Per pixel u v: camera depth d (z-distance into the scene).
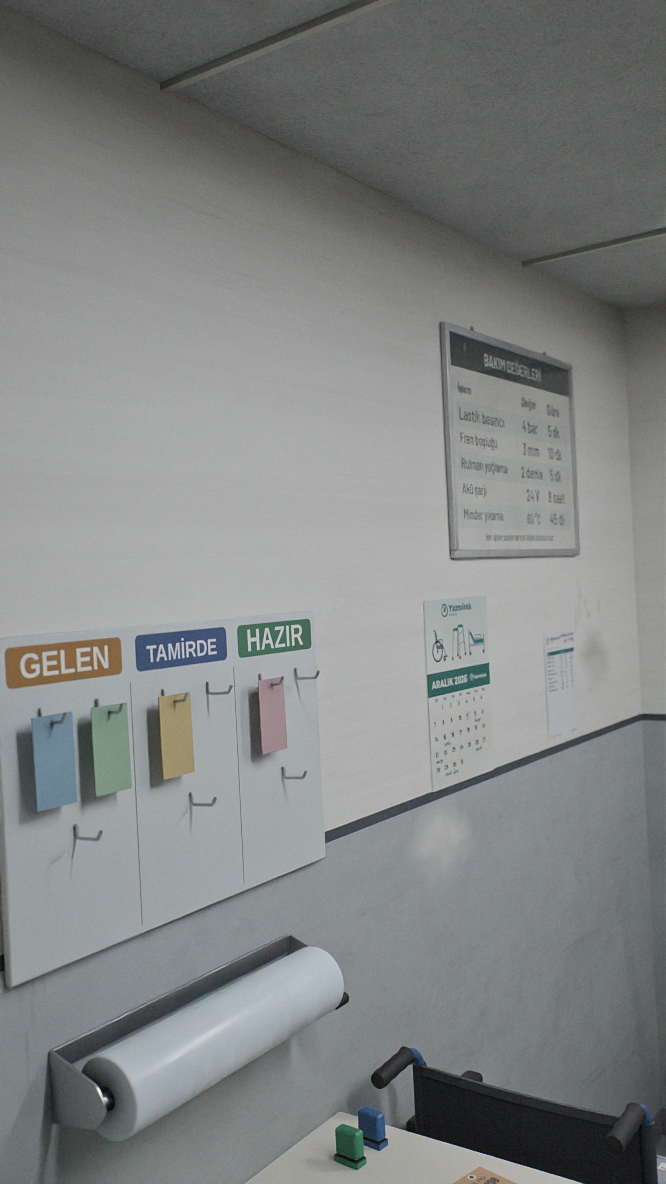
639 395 3.465
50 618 1.538
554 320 3.028
